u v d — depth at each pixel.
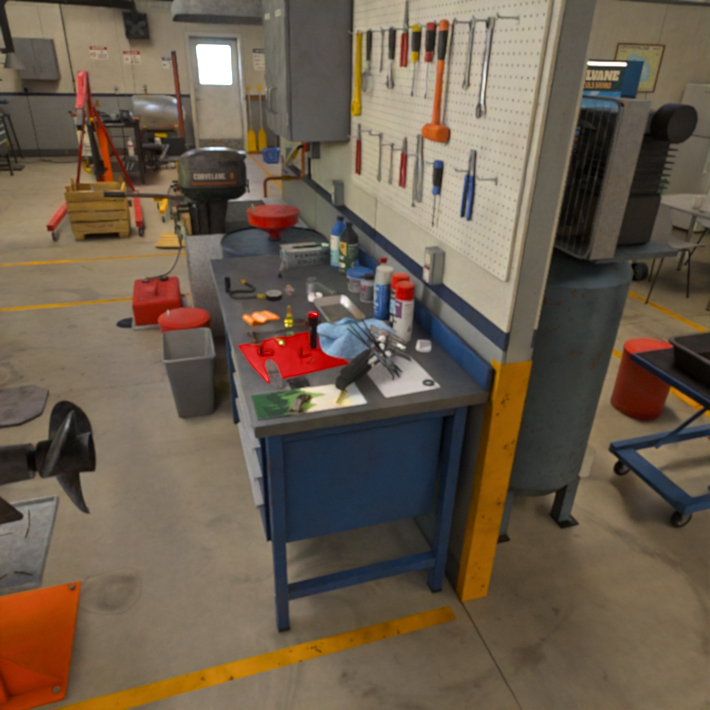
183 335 3.213
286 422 1.514
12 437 2.904
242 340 1.941
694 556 2.313
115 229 6.025
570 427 2.091
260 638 1.936
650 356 2.464
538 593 2.131
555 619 2.033
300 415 1.542
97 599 2.057
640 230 1.728
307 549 2.292
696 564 2.276
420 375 1.754
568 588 2.155
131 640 1.917
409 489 1.908
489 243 1.581
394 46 2.032
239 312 2.152
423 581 2.166
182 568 2.191
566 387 1.998
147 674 1.813
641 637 1.977
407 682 1.812
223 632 1.952
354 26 2.459
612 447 2.695
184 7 2.868
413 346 1.934
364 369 1.725
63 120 10.445
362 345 1.855
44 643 1.886
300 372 1.750
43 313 4.285
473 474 1.871
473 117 1.583
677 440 2.795
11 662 1.671
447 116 1.727
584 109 1.608
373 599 2.088
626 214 1.684
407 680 1.818
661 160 1.659
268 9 2.679
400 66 1.987
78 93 5.950
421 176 1.937
